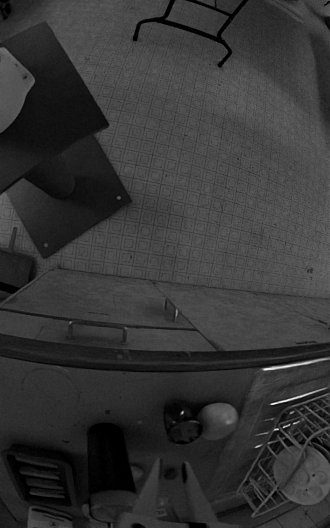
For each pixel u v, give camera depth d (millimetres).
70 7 731
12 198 916
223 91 1159
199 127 1158
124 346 383
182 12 960
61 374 257
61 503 261
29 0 594
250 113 1235
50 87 281
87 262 1099
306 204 1467
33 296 522
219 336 511
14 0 543
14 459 237
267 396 380
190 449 344
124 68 966
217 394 336
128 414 295
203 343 458
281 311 871
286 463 387
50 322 403
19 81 230
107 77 952
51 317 427
